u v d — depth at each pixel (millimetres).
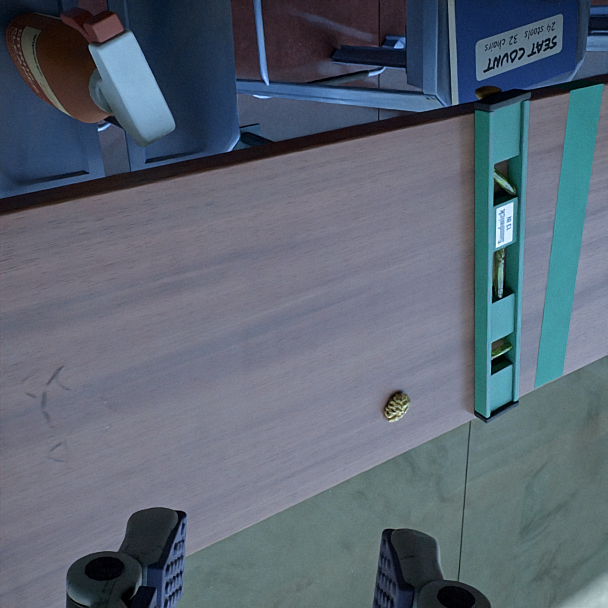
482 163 648
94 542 583
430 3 963
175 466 599
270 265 576
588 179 755
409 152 611
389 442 738
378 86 1889
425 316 697
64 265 485
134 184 492
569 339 847
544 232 749
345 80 1528
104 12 486
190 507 624
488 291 705
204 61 814
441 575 159
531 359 820
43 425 520
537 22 1039
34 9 702
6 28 695
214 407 598
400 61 1538
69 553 573
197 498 625
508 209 682
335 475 711
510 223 691
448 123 623
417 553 164
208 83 826
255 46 1659
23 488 530
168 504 610
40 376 505
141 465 580
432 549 167
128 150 801
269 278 580
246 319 583
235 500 650
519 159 666
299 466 679
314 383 650
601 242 810
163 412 573
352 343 657
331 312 630
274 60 1698
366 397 694
